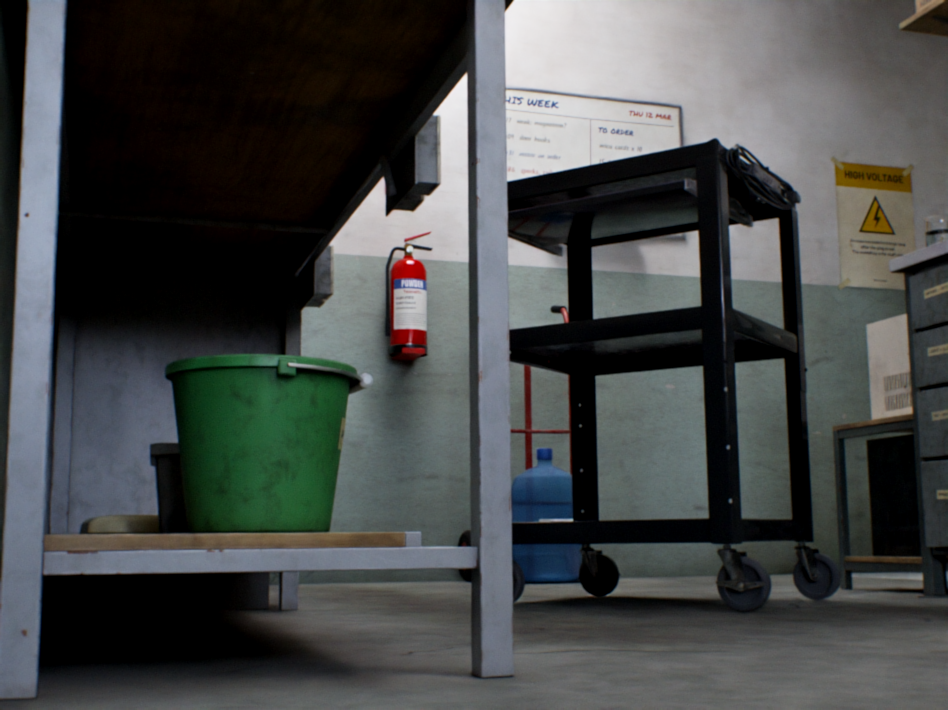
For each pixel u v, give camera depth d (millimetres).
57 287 2809
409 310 4691
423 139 1909
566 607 2826
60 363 2740
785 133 5541
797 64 5615
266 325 2946
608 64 5308
